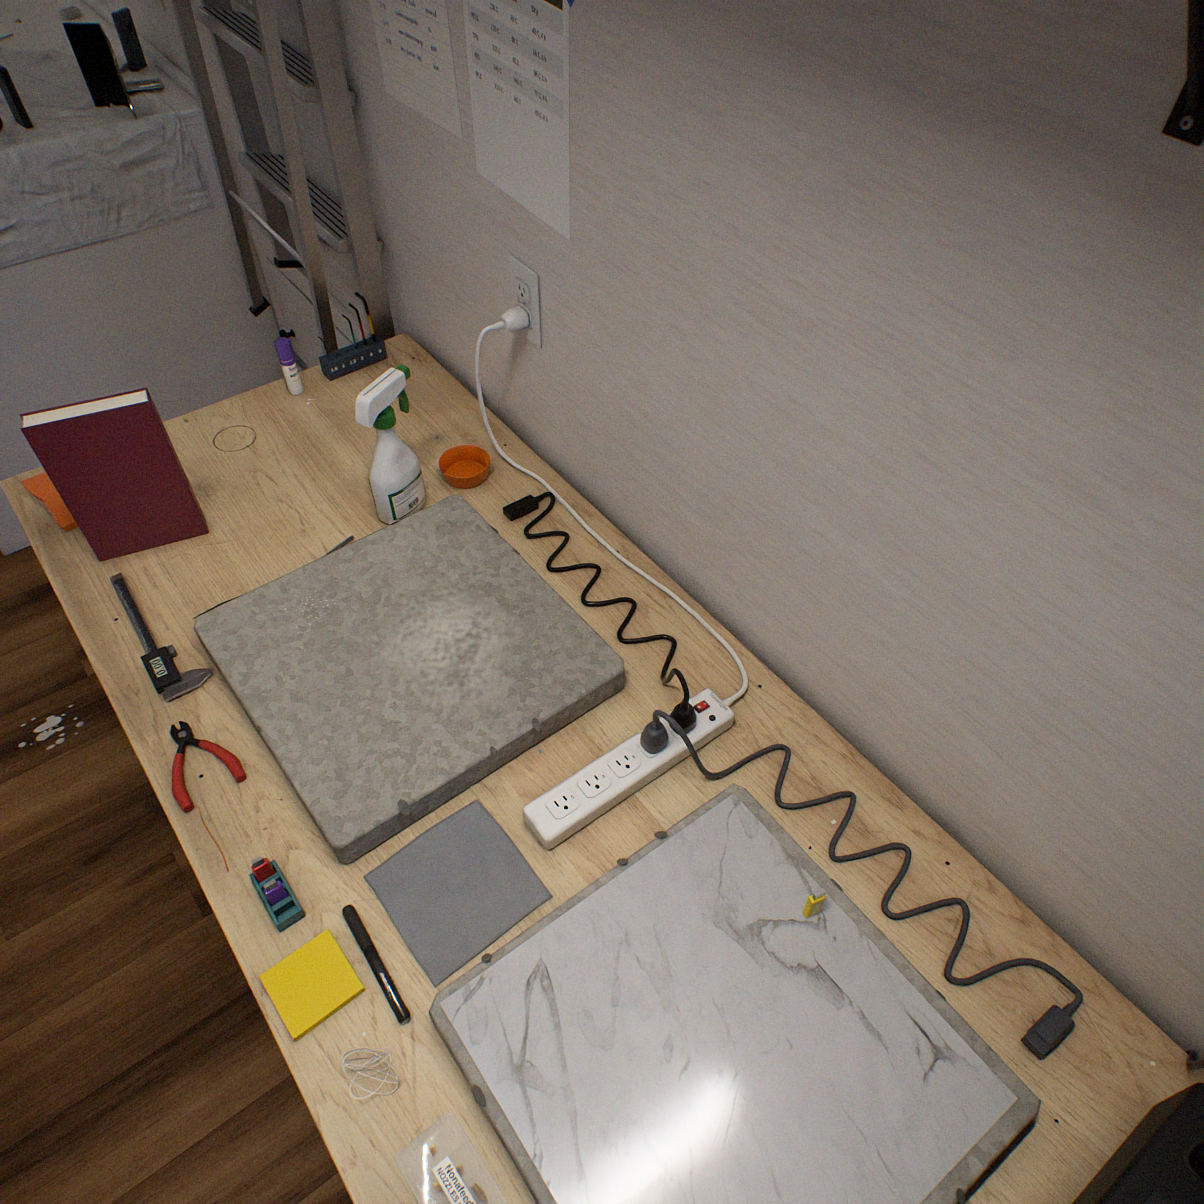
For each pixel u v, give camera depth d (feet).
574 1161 2.609
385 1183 2.701
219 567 4.292
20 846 6.193
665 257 3.325
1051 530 2.518
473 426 4.996
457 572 4.090
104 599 4.156
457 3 3.666
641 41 2.937
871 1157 2.625
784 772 3.580
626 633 4.056
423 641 3.831
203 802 3.497
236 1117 5.152
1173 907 2.794
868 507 3.058
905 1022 2.861
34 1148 5.060
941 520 2.823
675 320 3.445
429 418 5.038
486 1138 2.776
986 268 2.320
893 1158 2.625
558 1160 2.611
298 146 4.779
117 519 4.184
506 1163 2.735
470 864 3.334
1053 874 3.157
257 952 3.130
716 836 3.259
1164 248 1.971
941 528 2.838
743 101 2.709
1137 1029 3.003
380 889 3.266
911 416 2.731
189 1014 5.502
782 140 2.657
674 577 4.362
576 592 4.212
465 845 3.382
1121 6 1.840
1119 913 2.989
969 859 3.375
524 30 3.393
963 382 2.528
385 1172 2.719
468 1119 2.808
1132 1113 2.846
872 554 3.149
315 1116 2.812
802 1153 2.629
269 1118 5.149
